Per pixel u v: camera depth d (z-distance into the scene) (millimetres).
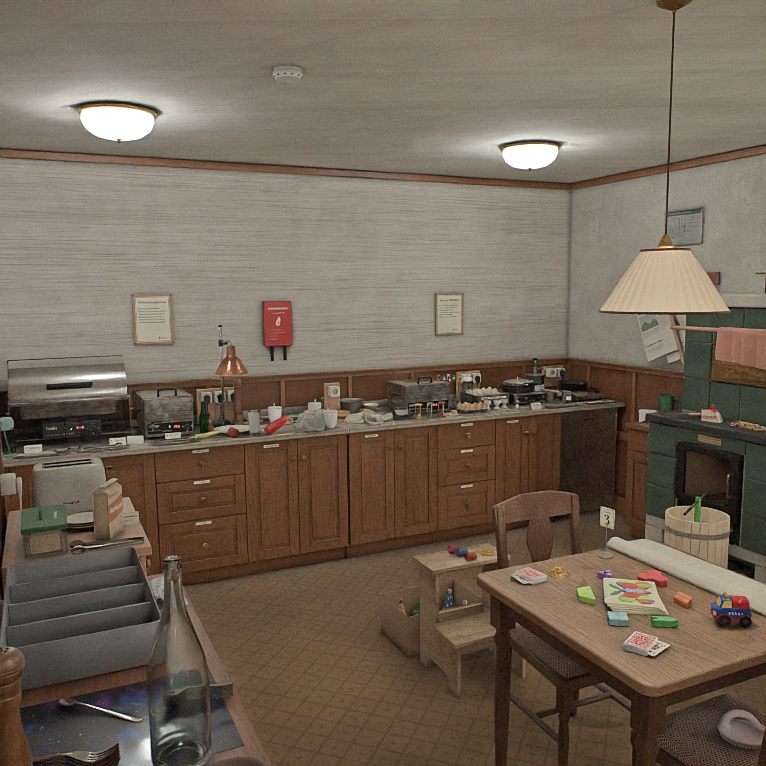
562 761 2431
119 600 1840
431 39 2406
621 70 2771
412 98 3157
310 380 5120
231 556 4318
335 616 3870
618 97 3170
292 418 4675
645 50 2536
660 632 2043
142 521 4086
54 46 2432
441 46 2477
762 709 2979
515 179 5581
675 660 1889
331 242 5075
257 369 4958
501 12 2173
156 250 4598
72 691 1528
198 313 4751
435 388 5014
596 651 1940
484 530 5137
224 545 4296
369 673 3294
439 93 3079
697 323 4223
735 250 4524
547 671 2451
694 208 4761
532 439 5141
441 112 3416
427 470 4820
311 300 5062
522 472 5137
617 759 2676
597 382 5722
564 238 5895
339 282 5133
